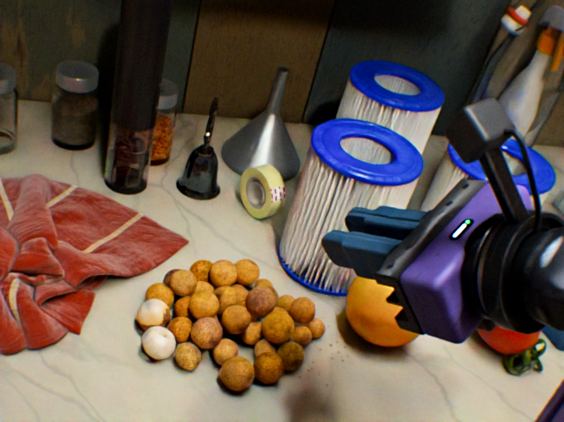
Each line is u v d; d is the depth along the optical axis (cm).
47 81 88.3
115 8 83.9
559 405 15.7
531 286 39.0
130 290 68.2
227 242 76.4
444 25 92.3
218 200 81.7
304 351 66.6
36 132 84.9
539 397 68.0
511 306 41.0
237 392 61.5
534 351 70.0
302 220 71.0
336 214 67.7
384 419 62.4
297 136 95.8
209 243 75.7
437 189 73.4
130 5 66.4
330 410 62.0
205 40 88.4
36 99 89.6
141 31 67.5
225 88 93.1
